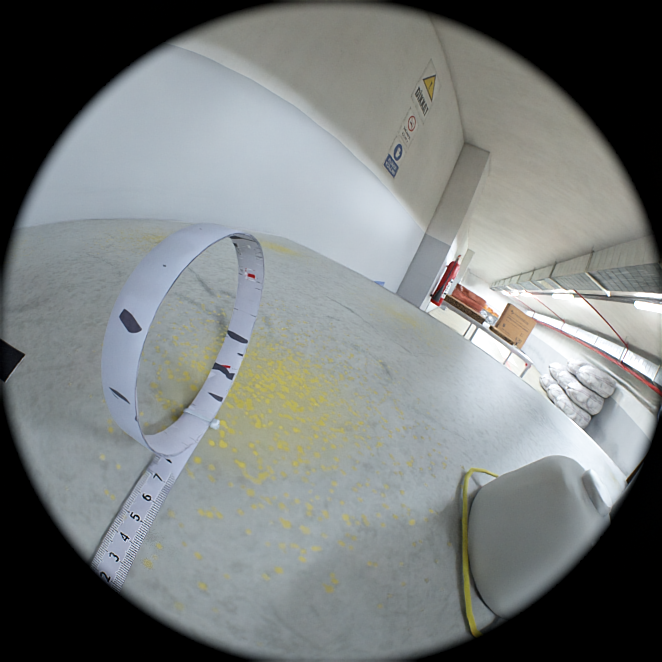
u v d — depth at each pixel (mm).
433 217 2085
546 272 3222
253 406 113
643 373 1302
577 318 4590
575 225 1465
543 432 223
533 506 57
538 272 3770
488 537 62
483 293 15035
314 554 58
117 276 149
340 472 98
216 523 55
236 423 99
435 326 464
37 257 90
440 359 295
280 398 126
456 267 2269
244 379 128
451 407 193
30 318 55
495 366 411
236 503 66
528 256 3817
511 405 260
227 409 104
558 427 268
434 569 57
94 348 84
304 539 63
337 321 262
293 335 196
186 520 50
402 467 113
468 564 59
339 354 199
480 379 296
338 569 54
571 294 3393
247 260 91
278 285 290
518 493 72
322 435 115
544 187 1393
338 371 175
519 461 147
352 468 103
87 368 72
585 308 3345
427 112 918
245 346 114
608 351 2819
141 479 53
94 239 186
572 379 3983
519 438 185
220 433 90
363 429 130
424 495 98
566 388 3719
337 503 82
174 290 176
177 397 94
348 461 106
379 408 154
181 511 52
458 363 315
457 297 3382
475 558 58
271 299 243
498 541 56
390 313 392
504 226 3312
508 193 2115
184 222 441
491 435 173
